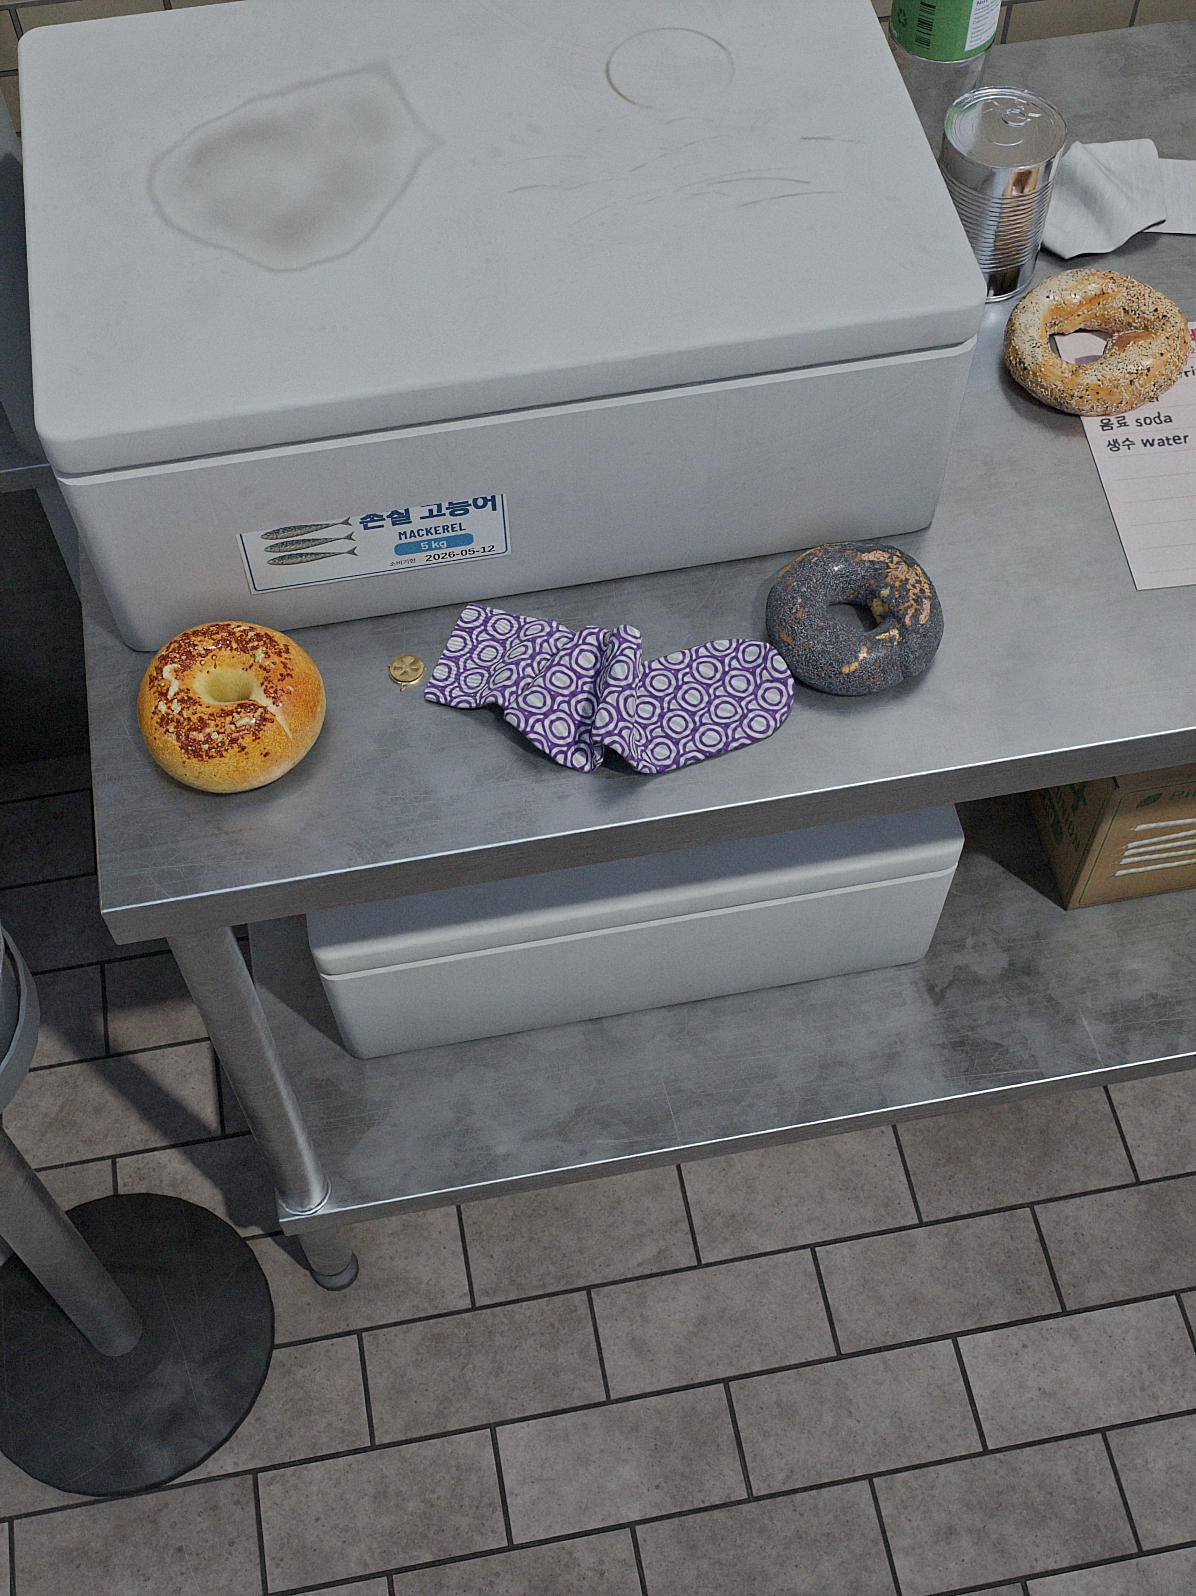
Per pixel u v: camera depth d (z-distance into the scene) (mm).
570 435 1046
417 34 1138
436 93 1110
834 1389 1644
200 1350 1644
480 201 1063
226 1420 1624
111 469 1008
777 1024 1603
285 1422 1635
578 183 1069
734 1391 1644
